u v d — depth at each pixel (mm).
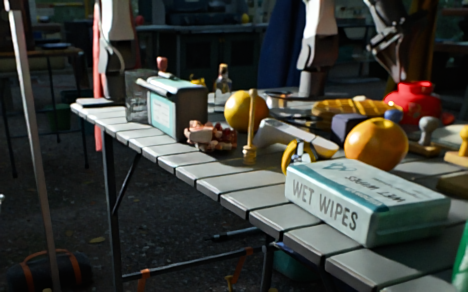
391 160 689
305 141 684
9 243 2265
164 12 3992
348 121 828
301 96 1283
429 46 1895
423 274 459
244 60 4218
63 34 11786
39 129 4376
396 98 1029
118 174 3182
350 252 496
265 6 7726
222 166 766
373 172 580
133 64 1207
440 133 924
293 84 1833
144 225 2431
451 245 509
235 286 1907
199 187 704
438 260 479
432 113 1011
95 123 1106
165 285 1909
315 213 571
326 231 543
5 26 2712
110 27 1140
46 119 4777
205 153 834
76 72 2996
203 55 4044
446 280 444
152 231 2378
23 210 2629
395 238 500
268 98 1176
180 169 756
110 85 1223
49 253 1734
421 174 723
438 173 726
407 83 1062
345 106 1003
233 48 4126
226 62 4157
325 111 957
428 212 498
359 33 8679
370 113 937
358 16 6851
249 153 762
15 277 1786
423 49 1916
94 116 1125
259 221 581
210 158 807
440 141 870
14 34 1389
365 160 696
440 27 12163
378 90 6253
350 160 626
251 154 765
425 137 798
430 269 464
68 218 2517
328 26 1194
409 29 946
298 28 1765
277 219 574
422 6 1852
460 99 5060
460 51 4967
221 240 2271
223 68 1105
